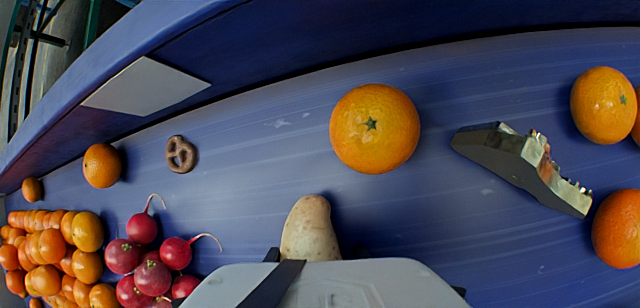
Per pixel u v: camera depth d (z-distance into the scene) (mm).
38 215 322
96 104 160
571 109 131
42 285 253
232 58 158
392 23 144
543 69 149
